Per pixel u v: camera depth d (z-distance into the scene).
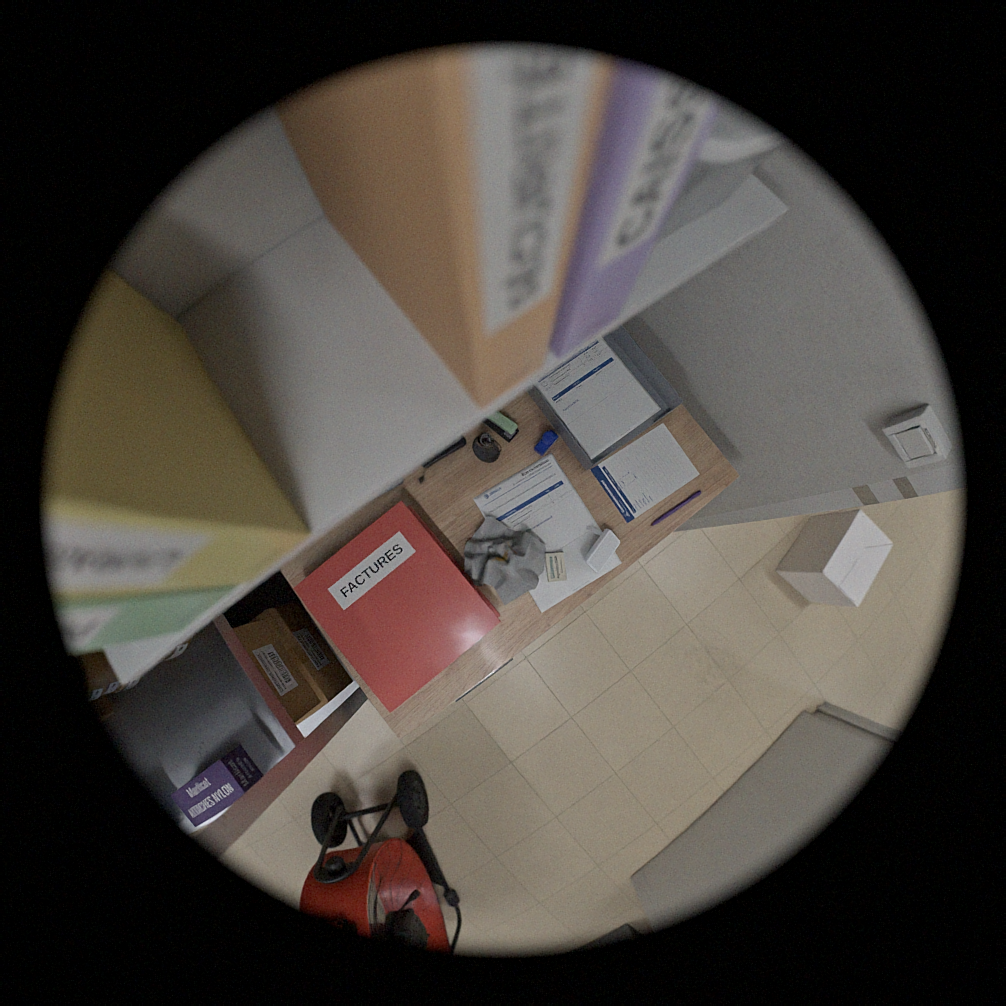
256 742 0.609
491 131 0.124
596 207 0.209
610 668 1.569
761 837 1.177
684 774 1.510
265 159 0.312
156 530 0.189
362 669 0.773
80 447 0.153
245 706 0.617
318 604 0.789
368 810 1.377
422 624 0.786
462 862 1.454
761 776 1.424
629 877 1.446
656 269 0.399
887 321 0.475
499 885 1.441
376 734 1.525
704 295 0.752
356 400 0.377
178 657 0.625
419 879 1.345
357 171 0.212
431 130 0.120
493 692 1.553
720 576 1.621
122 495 0.166
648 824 1.481
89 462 0.155
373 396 0.377
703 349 0.854
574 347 0.381
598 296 0.308
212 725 0.611
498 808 1.489
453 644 0.781
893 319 0.464
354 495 0.364
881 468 0.634
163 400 0.258
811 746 1.355
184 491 0.217
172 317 0.386
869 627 1.593
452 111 0.108
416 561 0.802
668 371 1.013
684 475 0.910
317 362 0.382
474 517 0.894
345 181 0.247
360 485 0.366
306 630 0.987
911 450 0.526
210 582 0.290
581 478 0.908
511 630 0.861
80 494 0.139
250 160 0.302
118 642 0.265
